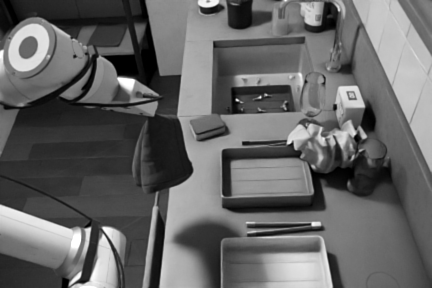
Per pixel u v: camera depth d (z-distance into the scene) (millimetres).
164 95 2877
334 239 1018
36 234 889
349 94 1248
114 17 3066
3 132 524
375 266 964
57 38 513
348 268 964
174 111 2754
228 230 1054
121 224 2162
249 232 1028
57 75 529
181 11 2678
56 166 2475
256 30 1701
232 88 1665
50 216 2225
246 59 1732
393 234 1018
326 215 1068
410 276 942
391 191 1107
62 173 2434
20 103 564
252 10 1816
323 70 1489
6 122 534
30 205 2284
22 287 1951
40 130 2704
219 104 1668
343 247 1002
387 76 1184
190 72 1529
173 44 2851
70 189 2345
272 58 1727
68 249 922
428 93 938
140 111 694
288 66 1754
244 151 1195
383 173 1151
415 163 980
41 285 1952
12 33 534
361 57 1362
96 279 911
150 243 1101
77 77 549
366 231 1028
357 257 982
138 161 915
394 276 944
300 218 1066
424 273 945
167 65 2974
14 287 1954
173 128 855
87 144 2588
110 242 973
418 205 971
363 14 1378
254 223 1046
